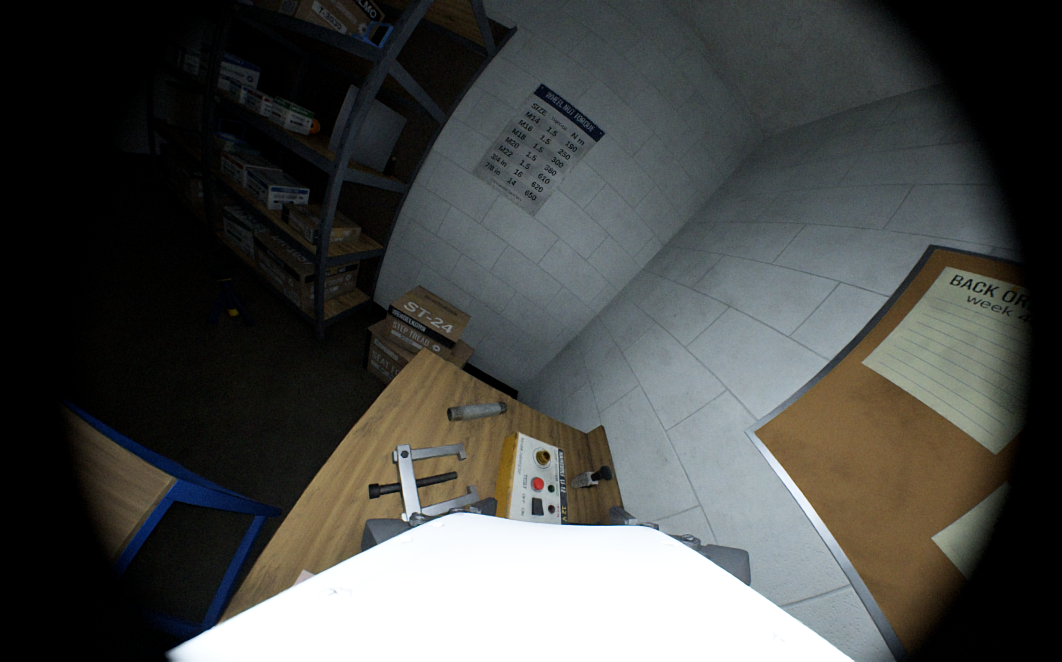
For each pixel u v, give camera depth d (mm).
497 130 650
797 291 281
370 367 876
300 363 621
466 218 890
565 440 550
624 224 897
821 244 241
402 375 357
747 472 234
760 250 410
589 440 614
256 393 403
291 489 340
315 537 103
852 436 111
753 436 251
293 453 414
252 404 373
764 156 481
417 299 837
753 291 395
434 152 687
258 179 326
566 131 653
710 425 350
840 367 159
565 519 289
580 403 826
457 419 359
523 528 55
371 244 846
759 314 358
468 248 978
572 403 874
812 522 105
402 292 1107
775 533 140
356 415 707
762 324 342
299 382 576
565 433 575
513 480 298
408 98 487
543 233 941
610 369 793
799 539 109
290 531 88
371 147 507
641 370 644
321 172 620
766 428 236
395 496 203
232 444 256
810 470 143
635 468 444
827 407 159
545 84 523
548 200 848
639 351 705
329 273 725
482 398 470
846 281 181
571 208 867
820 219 247
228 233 394
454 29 310
